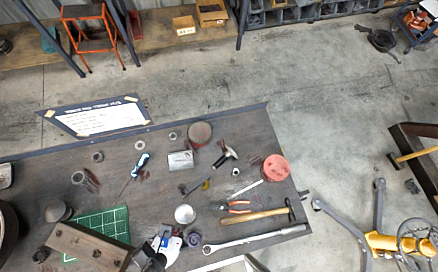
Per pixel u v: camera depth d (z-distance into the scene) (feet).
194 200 3.036
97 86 6.843
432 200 5.995
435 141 6.812
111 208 2.923
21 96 6.571
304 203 5.892
